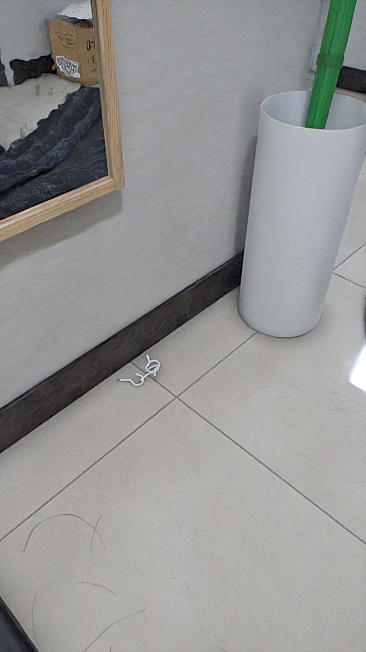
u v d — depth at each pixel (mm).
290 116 960
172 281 1042
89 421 943
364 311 1184
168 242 965
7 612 676
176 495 831
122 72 692
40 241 732
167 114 795
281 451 895
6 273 715
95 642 671
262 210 937
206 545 769
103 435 919
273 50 913
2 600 686
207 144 906
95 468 868
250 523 795
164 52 729
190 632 680
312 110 910
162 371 1039
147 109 759
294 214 897
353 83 2382
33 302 781
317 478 855
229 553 760
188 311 1132
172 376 1028
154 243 934
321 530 787
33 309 788
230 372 1037
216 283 1165
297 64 991
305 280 999
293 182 858
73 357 922
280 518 801
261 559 753
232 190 1040
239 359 1065
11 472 862
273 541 774
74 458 883
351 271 1304
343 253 1366
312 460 881
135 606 704
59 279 798
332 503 821
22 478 853
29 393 867
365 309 1166
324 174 838
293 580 731
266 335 1121
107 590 720
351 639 674
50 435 919
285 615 696
